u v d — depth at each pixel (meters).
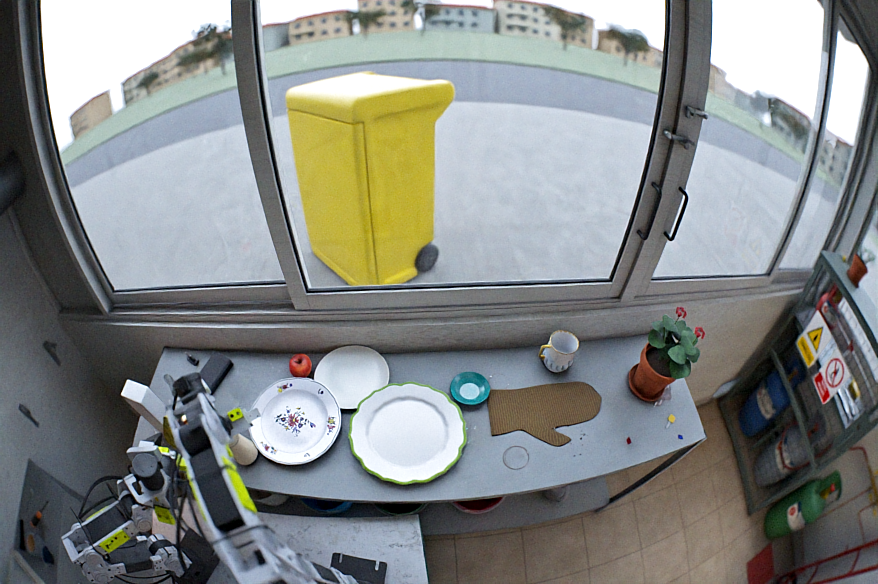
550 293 0.928
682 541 1.012
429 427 0.810
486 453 0.762
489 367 0.944
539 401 0.855
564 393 0.867
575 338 0.894
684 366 0.686
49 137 0.437
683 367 0.684
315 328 0.934
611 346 0.975
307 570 0.331
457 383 0.899
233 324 0.935
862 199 0.477
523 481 0.702
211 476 0.351
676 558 0.947
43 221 0.612
